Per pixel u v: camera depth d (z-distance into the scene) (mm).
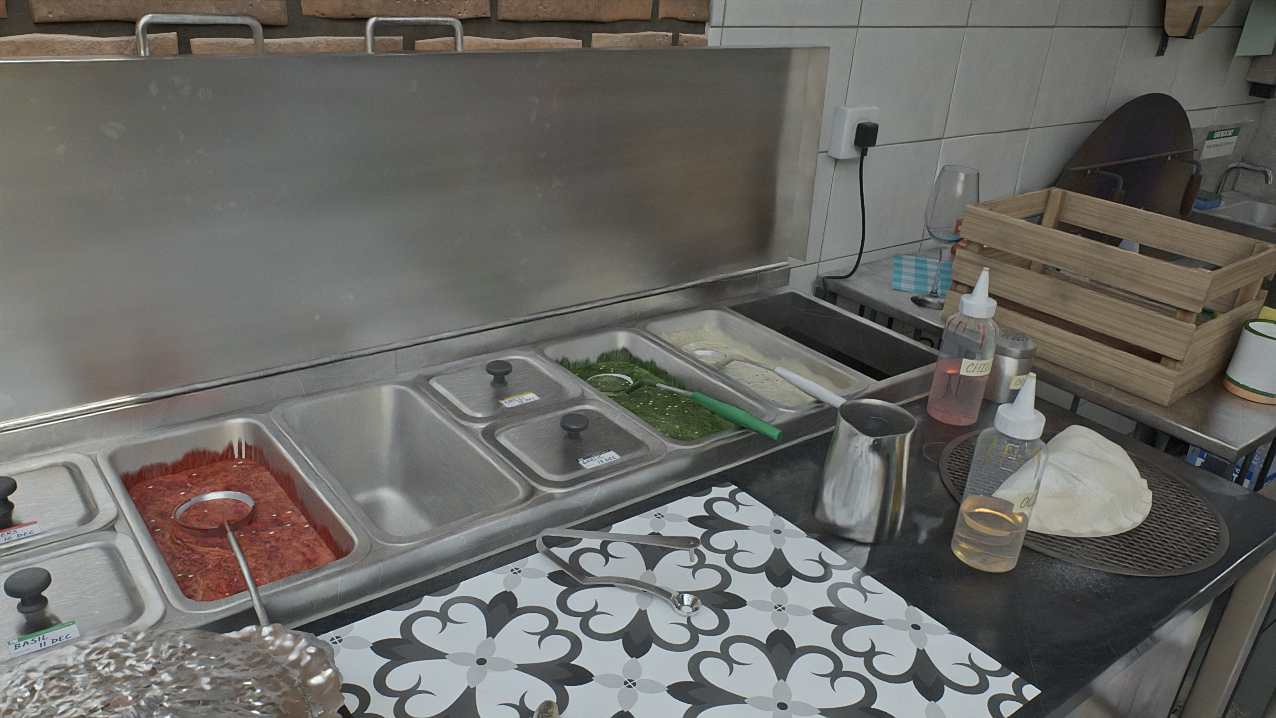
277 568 924
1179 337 1293
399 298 1199
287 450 1034
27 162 910
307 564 933
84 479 956
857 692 821
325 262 1125
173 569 911
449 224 1210
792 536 1024
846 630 893
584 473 1042
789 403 1337
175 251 1018
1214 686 1298
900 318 1602
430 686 789
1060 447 1154
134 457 1029
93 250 969
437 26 1150
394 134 1127
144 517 981
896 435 983
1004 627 916
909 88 1726
